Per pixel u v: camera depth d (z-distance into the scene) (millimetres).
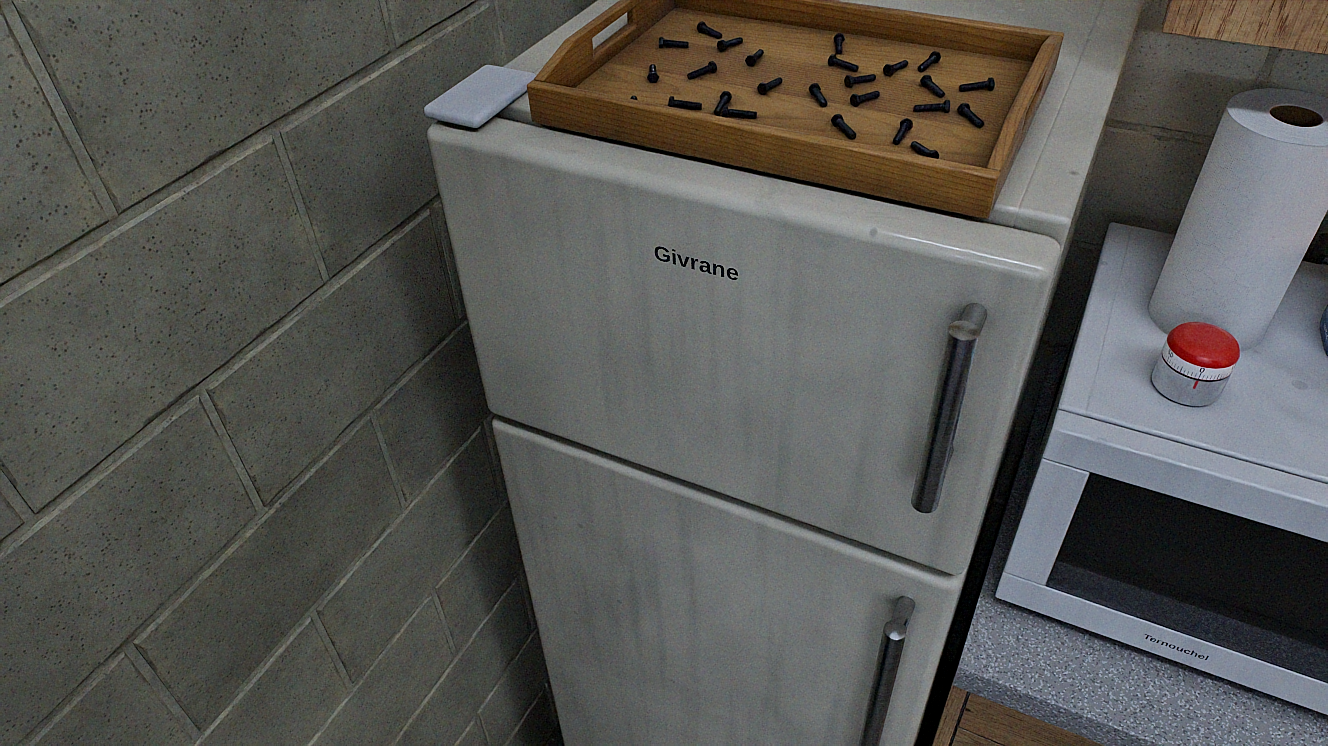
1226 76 1087
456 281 1184
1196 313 929
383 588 1229
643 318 862
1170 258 946
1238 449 846
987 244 672
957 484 811
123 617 862
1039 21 955
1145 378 919
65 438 758
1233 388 905
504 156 816
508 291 926
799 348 797
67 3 665
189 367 849
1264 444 849
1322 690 925
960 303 695
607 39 904
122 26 706
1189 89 1113
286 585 1054
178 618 921
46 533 767
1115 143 1190
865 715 1006
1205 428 867
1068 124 792
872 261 708
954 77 846
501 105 843
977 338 643
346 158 952
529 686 1755
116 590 846
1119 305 1006
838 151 709
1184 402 886
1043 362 1441
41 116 671
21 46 650
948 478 811
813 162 725
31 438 732
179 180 791
